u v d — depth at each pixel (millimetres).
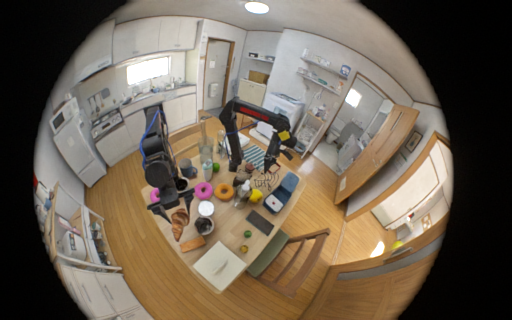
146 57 775
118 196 1049
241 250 467
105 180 1090
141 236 895
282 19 670
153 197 513
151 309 423
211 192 615
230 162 708
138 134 1439
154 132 271
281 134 474
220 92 2837
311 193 1692
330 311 405
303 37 945
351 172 1600
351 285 489
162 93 1336
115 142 1132
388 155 702
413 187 643
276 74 1809
